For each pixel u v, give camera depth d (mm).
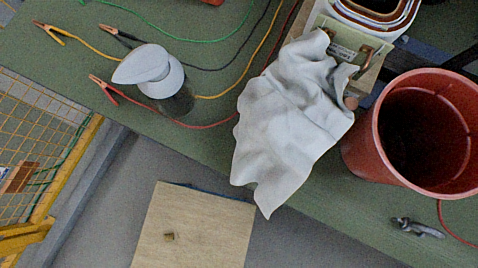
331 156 469
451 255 440
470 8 535
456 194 303
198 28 515
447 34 522
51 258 1130
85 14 516
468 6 536
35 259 1091
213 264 726
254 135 313
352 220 448
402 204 455
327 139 300
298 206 451
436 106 382
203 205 757
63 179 1087
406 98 396
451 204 456
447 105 368
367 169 388
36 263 1088
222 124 477
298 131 295
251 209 757
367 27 329
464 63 393
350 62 387
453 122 373
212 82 493
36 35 505
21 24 509
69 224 1143
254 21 520
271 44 511
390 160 464
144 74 318
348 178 462
